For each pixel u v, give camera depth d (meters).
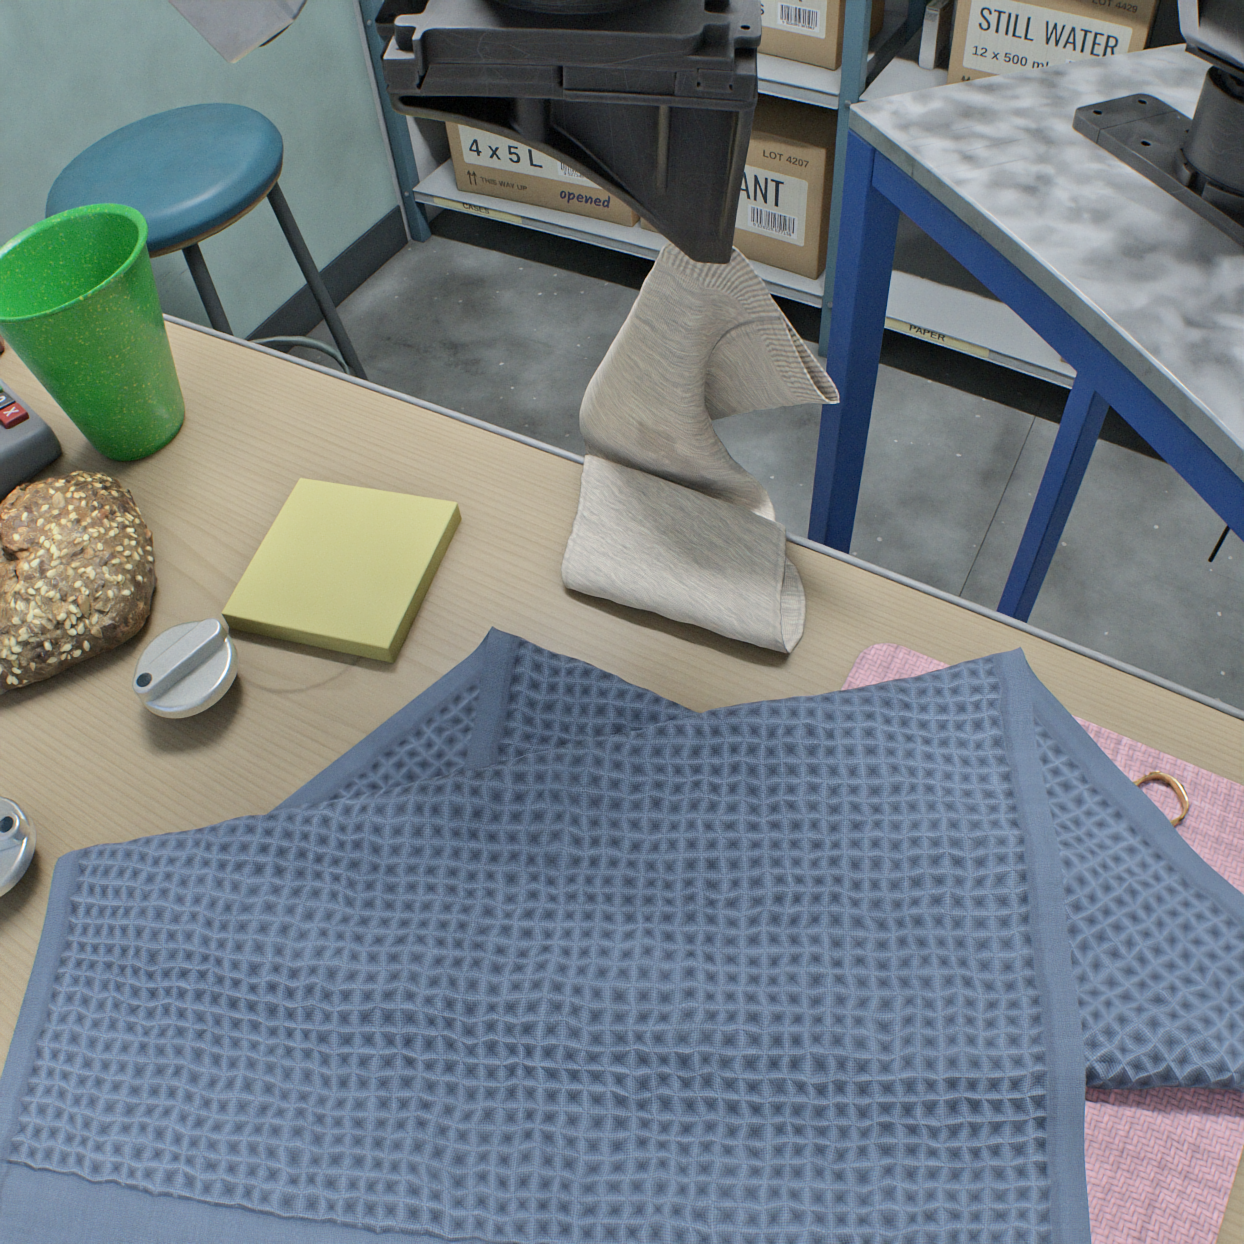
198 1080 0.313
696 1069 0.301
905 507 1.657
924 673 0.377
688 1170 0.290
